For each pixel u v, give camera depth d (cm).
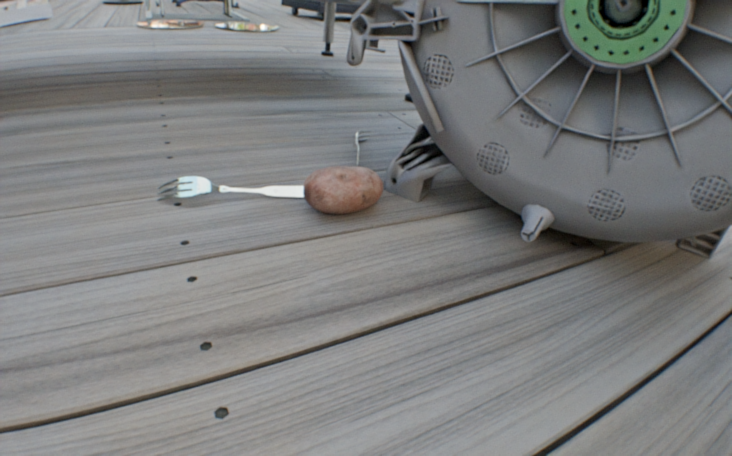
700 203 34.1
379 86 111.0
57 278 33.3
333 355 30.6
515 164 41.9
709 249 50.4
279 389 27.5
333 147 67.5
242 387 27.2
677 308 40.3
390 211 50.9
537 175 41.2
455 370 30.7
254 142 65.5
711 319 39.2
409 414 27.0
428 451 24.8
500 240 48.0
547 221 42.6
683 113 32.6
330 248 42.5
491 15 37.1
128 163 53.9
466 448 25.3
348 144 69.6
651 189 35.9
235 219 45.1
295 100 89.2
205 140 63.7
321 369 29.4
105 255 36.9
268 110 80.7
